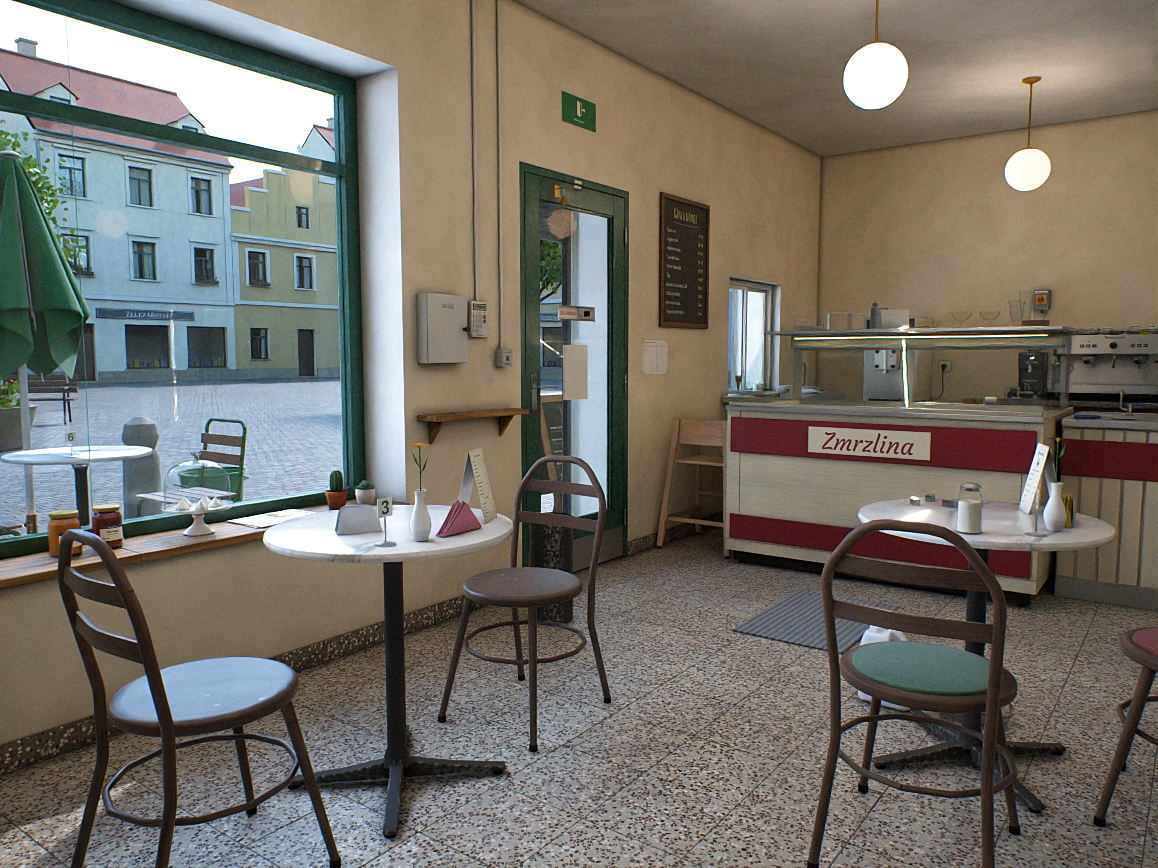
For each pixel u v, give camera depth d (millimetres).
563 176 4430
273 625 3170
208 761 2545
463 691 3073
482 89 3911
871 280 7090
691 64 4934
